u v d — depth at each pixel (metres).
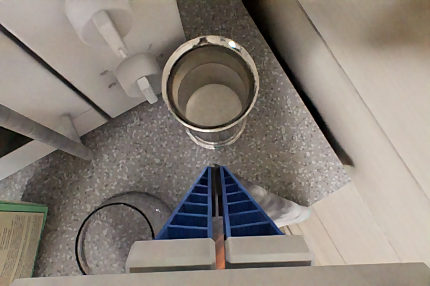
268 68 0.420
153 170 0.400
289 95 0.412
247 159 0.398
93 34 0.220
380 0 0.240
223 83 0.393
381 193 0.385
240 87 0.364
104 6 0.206
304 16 0.351
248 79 0.318
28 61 0.244
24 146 0.349
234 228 0.124
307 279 0.091
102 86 0.324
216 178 0.177
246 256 0.103
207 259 0.103
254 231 0.127
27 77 0.259
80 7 0.206
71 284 0.091
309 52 0.379
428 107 0.247
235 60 0.326
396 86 0.269
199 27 0.435
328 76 0.365
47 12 0.215
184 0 0.443
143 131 0.410
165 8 0.271
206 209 0.143
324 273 0.093
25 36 0.223
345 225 0.563
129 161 0.403
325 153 0.396
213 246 0.109
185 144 0.405
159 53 0.325
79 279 0.093
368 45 0.277
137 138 0.408
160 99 0.417
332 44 0.327
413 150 0.289
